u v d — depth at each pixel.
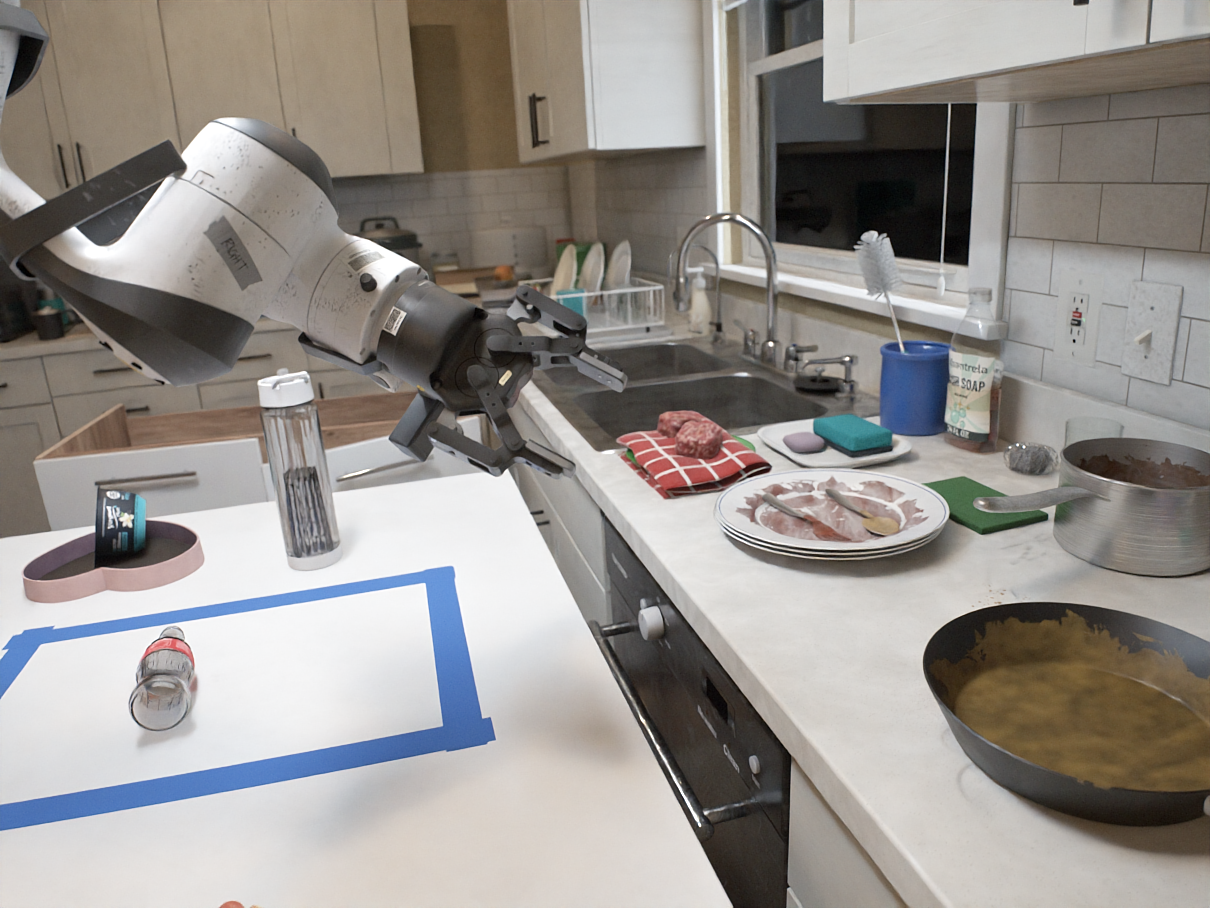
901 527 0.933
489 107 3.597
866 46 0.939
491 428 2.581
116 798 0.659
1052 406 1.153
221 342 0.520
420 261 3.693
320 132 3.151
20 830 0.625
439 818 0.628
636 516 1.055
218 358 0.522
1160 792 0.473
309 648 0.879
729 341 2.105
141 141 2.988
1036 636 0.691
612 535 1.217
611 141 2.143
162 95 2.959
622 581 1.196
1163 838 0.500
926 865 0.497
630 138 2.154
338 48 3.085
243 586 1.029
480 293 2.997
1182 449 0.903
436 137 3.573
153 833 0.621
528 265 3.517
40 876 0.579
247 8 2.962
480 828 0.616
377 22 3.092
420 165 3.281
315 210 0.551
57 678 0.839
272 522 1.231
